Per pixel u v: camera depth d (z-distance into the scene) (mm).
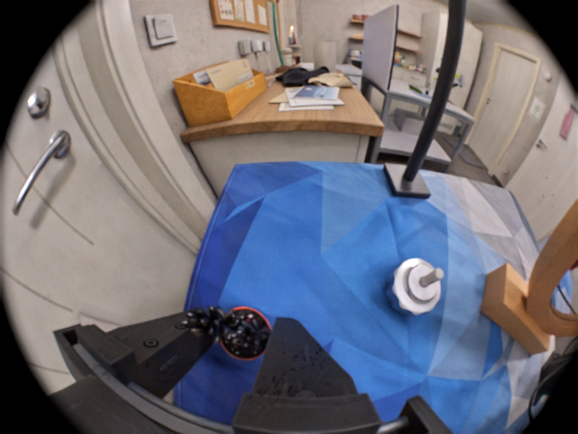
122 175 227
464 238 162
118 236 246
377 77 977
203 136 300
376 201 202
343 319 132
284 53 602
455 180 224
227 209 207
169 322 70
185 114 277
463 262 145
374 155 1393
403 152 1302
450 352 94
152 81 172
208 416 75
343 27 1412
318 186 220
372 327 125
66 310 81
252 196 217
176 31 147
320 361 55
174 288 432
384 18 510
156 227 369
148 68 147
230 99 267
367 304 137
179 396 83
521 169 771
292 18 1076
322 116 270
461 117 841
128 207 272
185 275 492
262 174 241
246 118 288
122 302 235
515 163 942
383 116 1070
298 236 181
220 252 174
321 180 226
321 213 196
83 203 151
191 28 177
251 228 189
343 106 304
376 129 259
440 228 174
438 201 198
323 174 233
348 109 293
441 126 2005
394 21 435
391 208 195
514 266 122
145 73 141
